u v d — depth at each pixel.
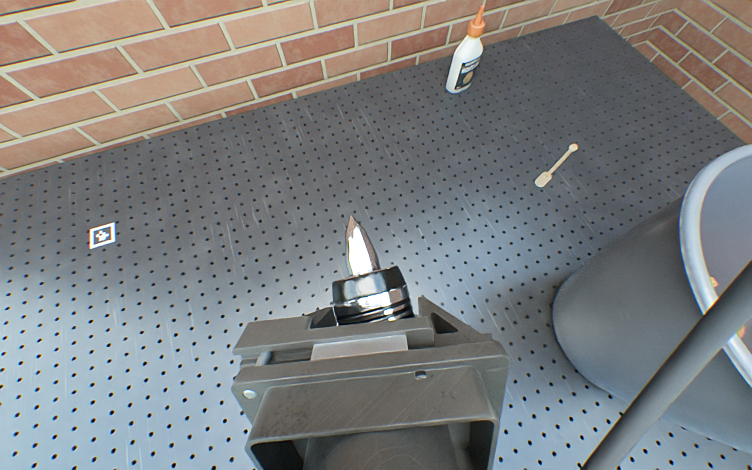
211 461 0.374
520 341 0.442
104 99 0.593
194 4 0.523
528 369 0.426
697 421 0.252
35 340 0.428
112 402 0.398
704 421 0.244
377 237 0.506
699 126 0.628
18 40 0.470
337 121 0.612
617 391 0.343
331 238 0.504
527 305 0.464
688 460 0.385
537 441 0.390
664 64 1.260
